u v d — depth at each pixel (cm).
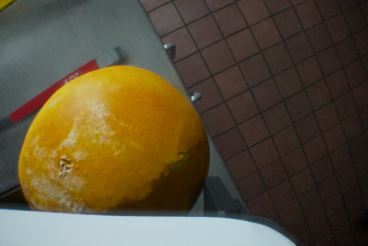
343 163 126.1
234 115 117.5
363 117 122.9
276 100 117.9
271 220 6.3
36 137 7.3
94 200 7.1
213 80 114.7
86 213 7.2
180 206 9.2
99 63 22.1
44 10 22.6
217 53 112.8
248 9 110.6
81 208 7.1
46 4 22.5
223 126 118.0
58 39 23.2
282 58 115.1
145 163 7.8
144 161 7.7
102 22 23.3
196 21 110.1
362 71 119.0
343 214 131.4
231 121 117.9
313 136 122.1
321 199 128.6
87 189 7.0
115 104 7.9
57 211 7.2
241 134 119.4
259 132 119.6
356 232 134.5
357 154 126.0
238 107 117.1
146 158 7.8
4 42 22.7
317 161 124.7
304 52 115.4
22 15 22.5
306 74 117.1
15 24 22.5
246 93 116.4
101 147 7.3
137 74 9.3
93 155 7.2
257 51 113.8
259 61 114.6
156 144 8.1
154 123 8.3
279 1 110.9
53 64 23.5
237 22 111.2
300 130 121.1
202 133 11.0
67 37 23.2
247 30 112.1
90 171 7.1
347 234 134.1
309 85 118.3
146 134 8.0
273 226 6.0
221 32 111.7
